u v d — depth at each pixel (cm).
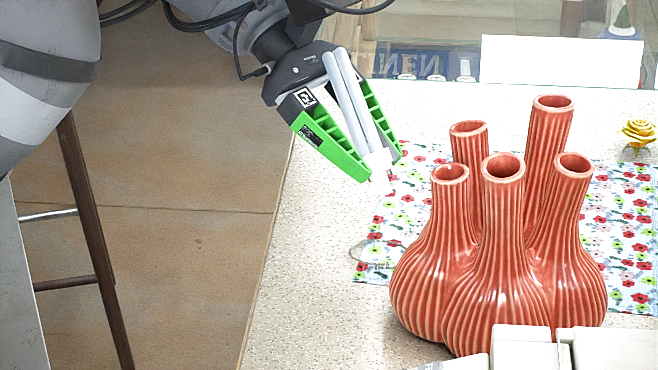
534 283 118.3
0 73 80.2
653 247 139.3
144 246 309.2
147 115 368.6
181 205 325.7
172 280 296.9
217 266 301.9
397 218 144.3
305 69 124.9
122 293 292.3
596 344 90.8
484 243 117.3
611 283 133.4
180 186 333.9
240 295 291.8
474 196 124.7
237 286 294.9
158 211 323.2
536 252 120.0
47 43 81.3
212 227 316.7
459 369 93.5
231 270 300.5
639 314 128.7
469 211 120.7
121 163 344.3
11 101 81.4
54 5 81.1
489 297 117.2
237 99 377.5
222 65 397.8
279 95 123.7
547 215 118.6
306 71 124.8
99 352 273.5
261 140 355.7
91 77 85.7
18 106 81.9
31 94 81.9
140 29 421.8
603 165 154.9
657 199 148.0
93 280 257.7
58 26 81.5
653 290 132.3
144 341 276.9
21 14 80.0
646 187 150.4
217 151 350.2
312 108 124.4
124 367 266.4
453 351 121.0
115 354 272.9
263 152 349.8
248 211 323.4
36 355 142.7
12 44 79.8
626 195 148.8
